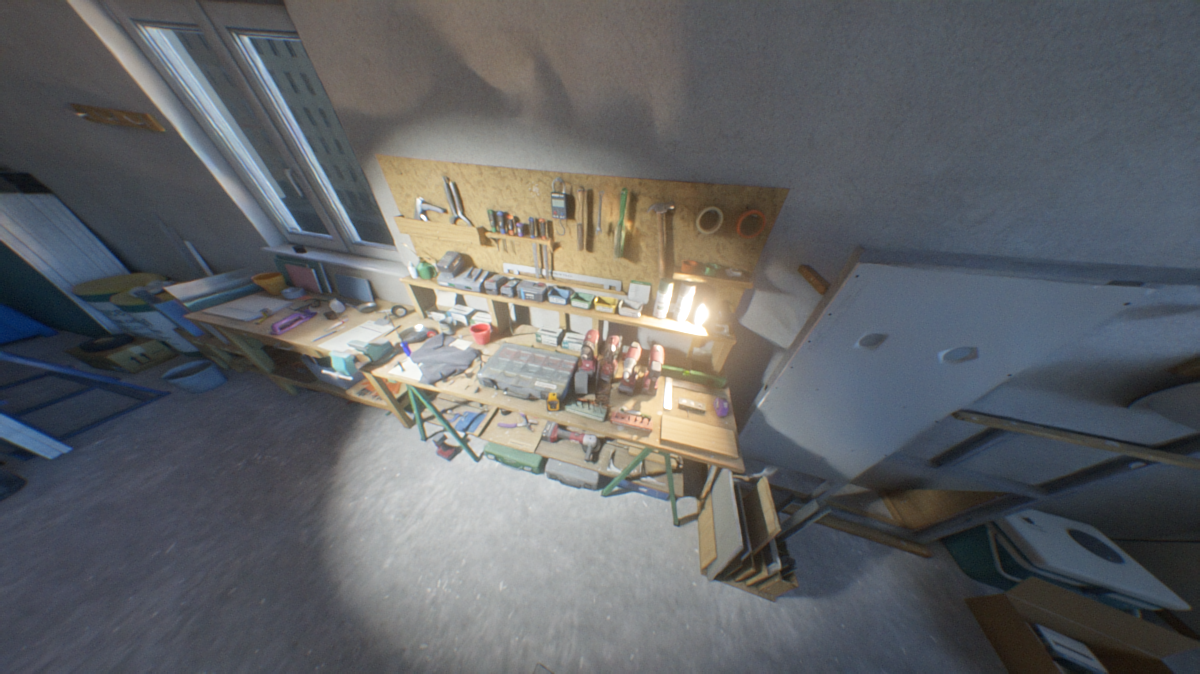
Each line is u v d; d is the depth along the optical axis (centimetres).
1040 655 116.4
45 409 205.3
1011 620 124.8
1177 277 68.9
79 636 121.4
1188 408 101.2
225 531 148.2
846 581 141.5
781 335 131.9
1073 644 125.6
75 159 193.0
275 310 178.4
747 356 144.2
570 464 169.9
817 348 99.6
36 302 254.6
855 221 98.6
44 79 160.0
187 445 185.3
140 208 207.3
